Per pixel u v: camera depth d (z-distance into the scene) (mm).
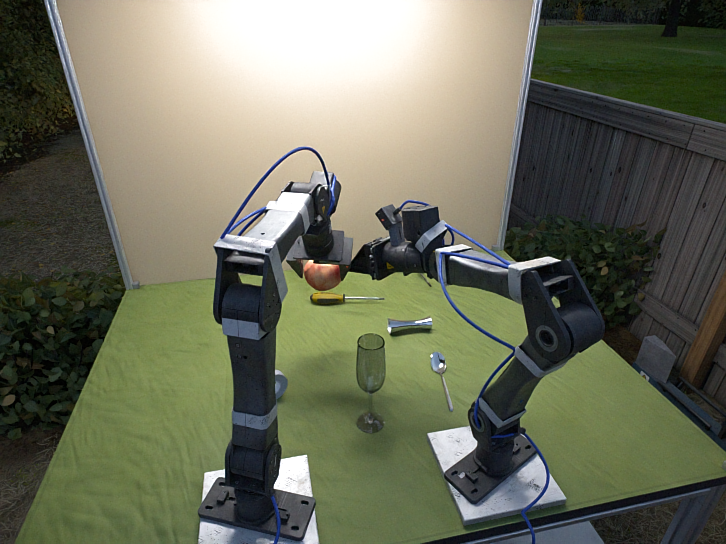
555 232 2410
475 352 1202
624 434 965
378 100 1395
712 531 1572
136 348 1225
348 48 1311
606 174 2546
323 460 912
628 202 2426
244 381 707
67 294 1762
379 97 1392
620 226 2499
